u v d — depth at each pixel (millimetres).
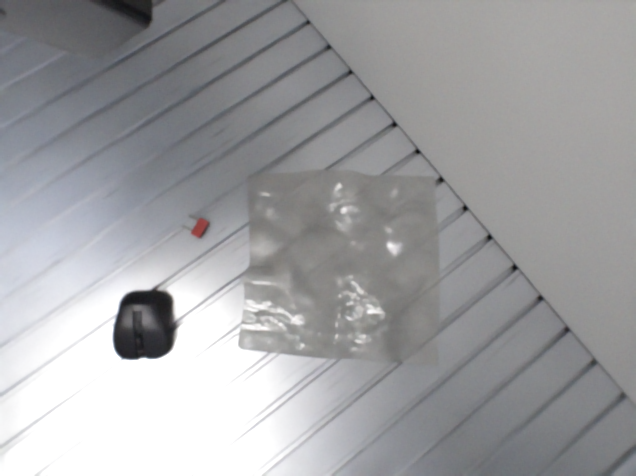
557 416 618
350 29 644
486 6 416
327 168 686
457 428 610
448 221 684
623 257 467
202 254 646
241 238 652
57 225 644
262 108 698
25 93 685
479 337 637
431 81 559
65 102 685
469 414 625
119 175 664
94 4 350
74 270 631
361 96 710
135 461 593
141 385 602
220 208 660
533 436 611
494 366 629
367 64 665
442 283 651
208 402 613
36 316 616
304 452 594
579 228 496
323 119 698
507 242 643
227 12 732
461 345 633
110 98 690
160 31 719
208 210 671
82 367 604
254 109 697
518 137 489
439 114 589
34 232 643
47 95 686
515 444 608
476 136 551
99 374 603
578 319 611
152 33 718
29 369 600
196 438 591
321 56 722
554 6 360
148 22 402
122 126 681
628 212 425
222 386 607
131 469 580
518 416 616
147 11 397
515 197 561
